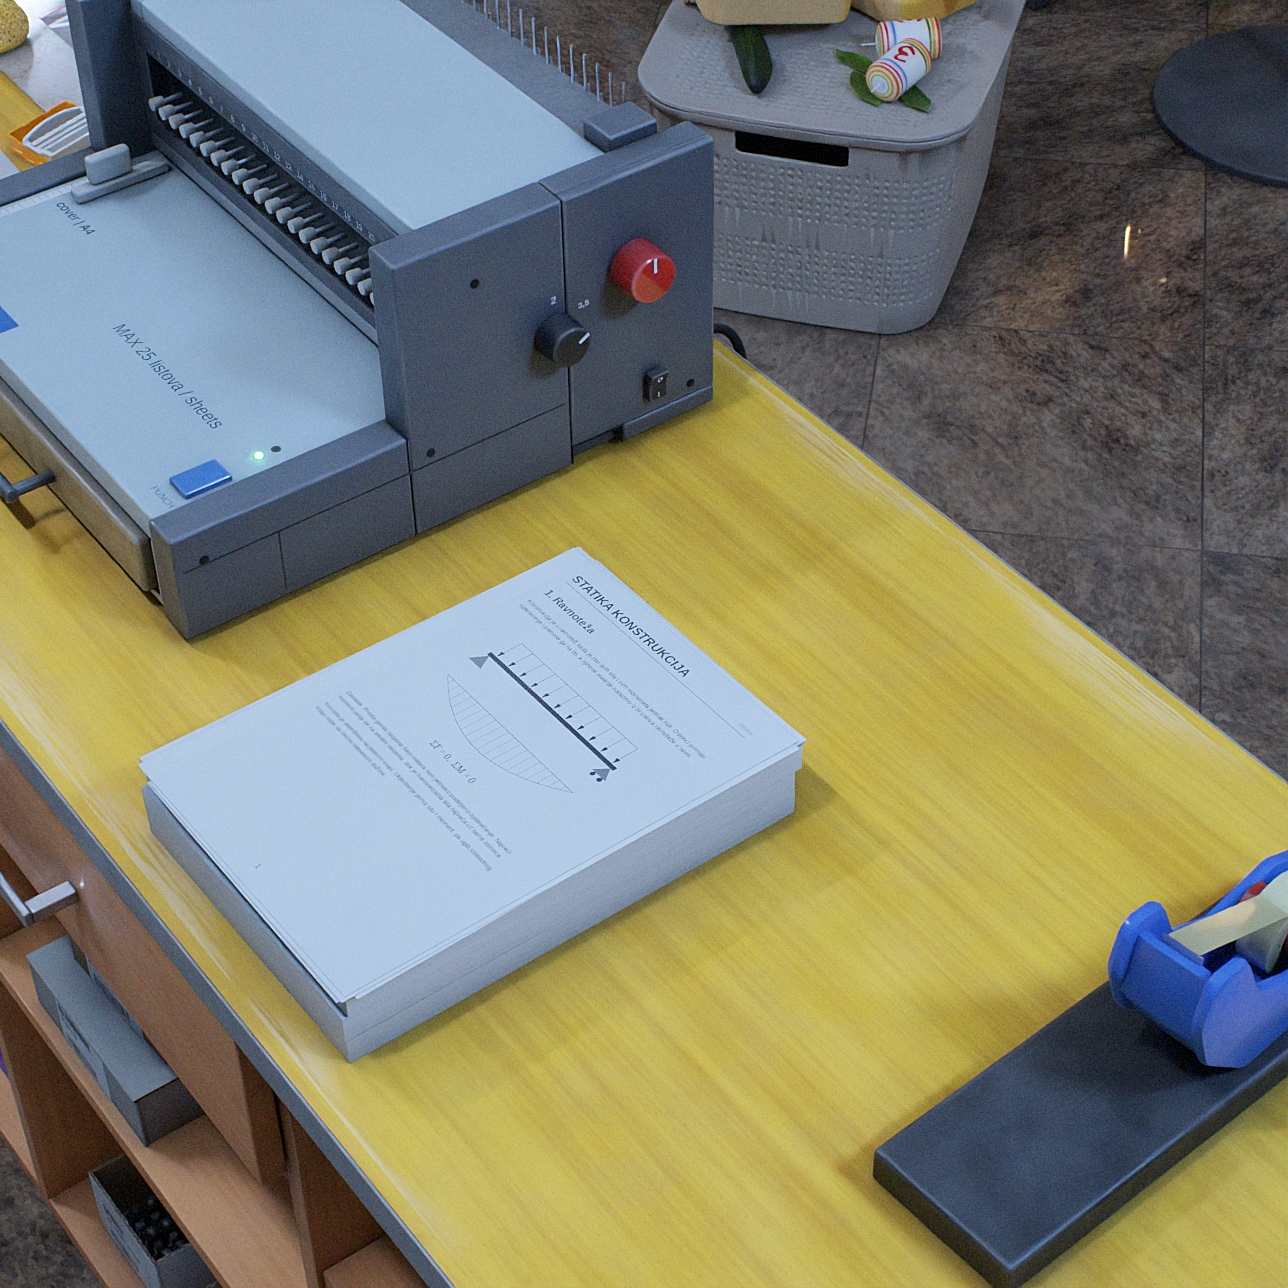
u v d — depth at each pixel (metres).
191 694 1.602
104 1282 2.250
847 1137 1.357
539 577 1.590
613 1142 1.356
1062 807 1.525
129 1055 1.938
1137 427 3.228
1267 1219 1.317
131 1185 2.280
